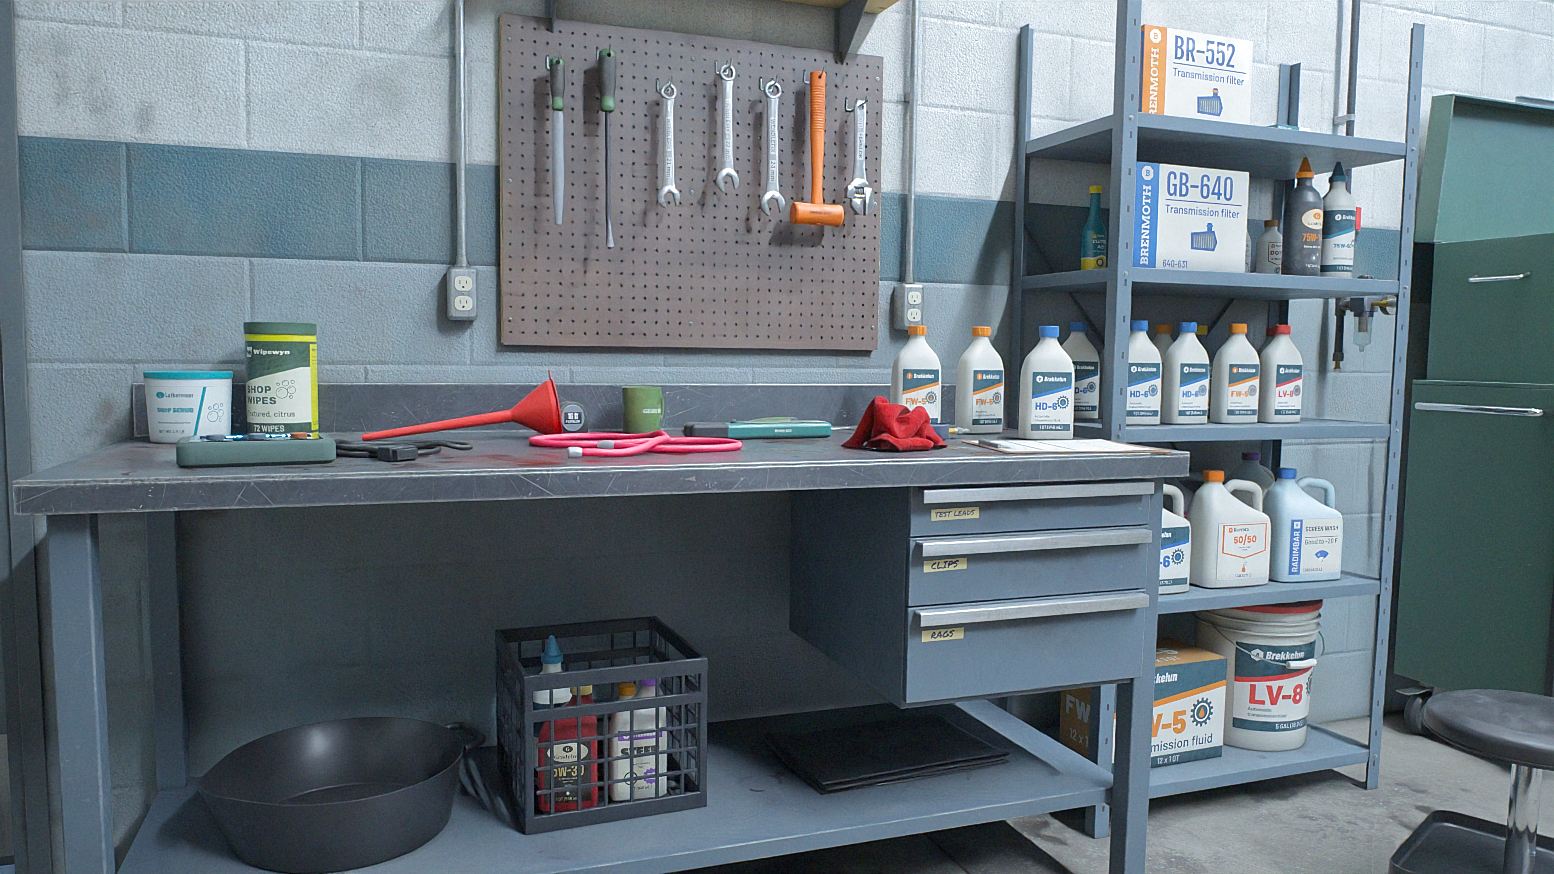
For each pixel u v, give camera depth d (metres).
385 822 1.701
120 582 1.999
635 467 1.602
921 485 1.770
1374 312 3.010
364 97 2.072
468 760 2.158
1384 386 3.046
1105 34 2.631
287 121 2.030
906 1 2.443
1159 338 2.607
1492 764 2.772
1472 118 2.997
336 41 2.047
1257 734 2.581
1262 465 2.910
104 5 1.911
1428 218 2.954
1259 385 2.513
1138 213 2.315
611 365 2.284
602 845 1.796
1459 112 2.977
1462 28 3.037
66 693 1.400
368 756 2.029
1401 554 3.127
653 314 2.279
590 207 2.215
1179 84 2.418
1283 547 2.525
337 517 2.121
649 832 1.848
